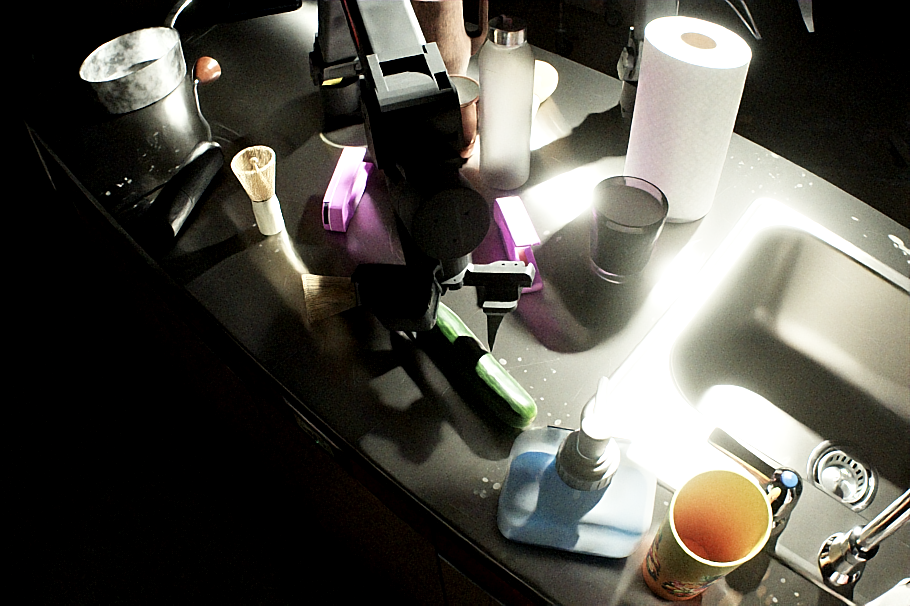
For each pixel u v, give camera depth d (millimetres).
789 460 792
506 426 636
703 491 485
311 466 973
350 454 649
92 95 1014
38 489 1506
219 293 756
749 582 513
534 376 673
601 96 1015
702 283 749
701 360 859
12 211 2309
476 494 589
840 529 534
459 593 845
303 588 1379
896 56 3130
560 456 507
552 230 813
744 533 469
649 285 751
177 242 816
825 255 801
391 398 659
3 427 1632
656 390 655
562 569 537
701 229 811
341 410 650
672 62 663
